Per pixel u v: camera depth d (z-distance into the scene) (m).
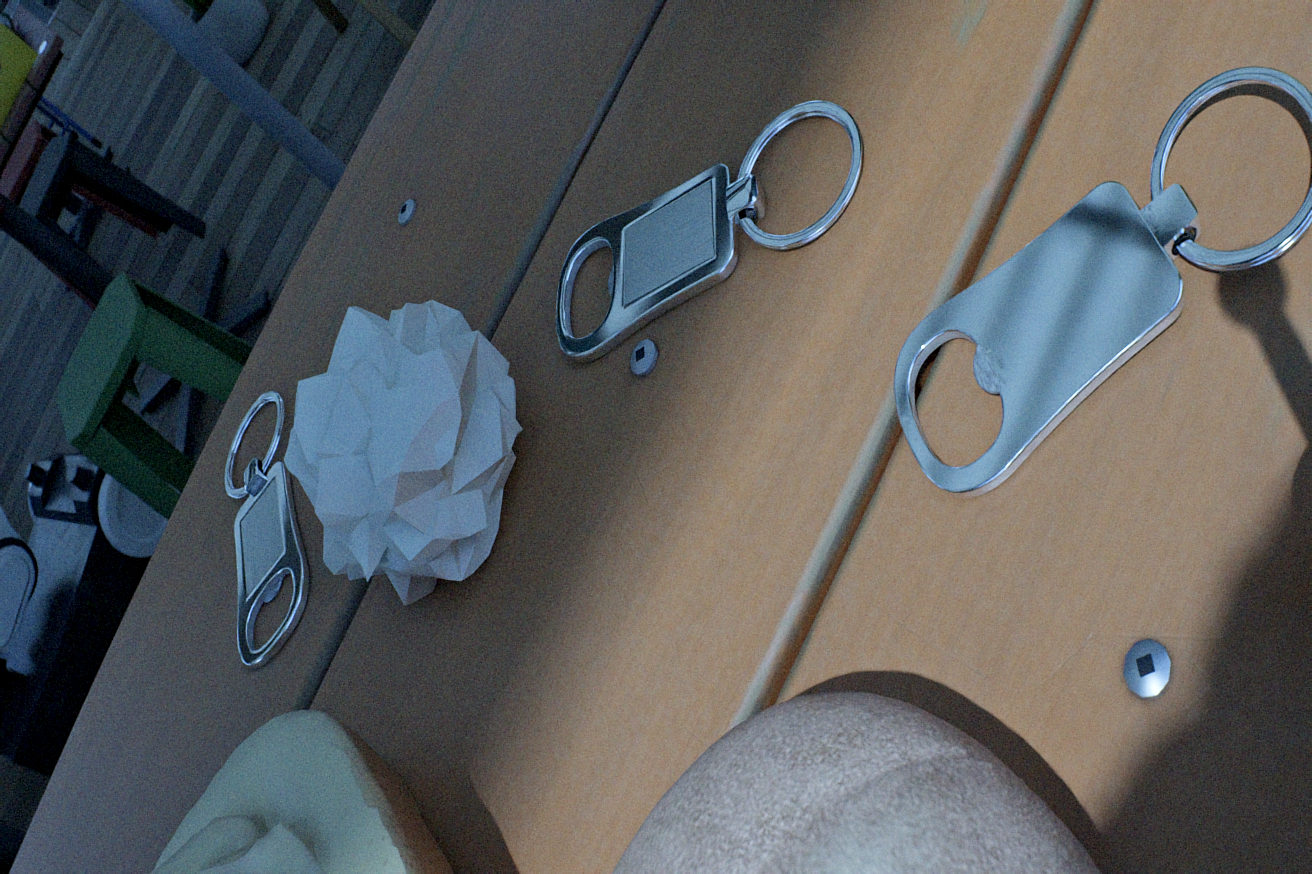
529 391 0.265
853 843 0.131
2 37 1.880
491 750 0.228
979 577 0.176
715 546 0.212
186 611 0.332
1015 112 0.207
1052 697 0.161
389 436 0.226
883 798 0.135
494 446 0.239
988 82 0.213
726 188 0.244
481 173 0.317
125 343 1.818
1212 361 0.164
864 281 0.214
